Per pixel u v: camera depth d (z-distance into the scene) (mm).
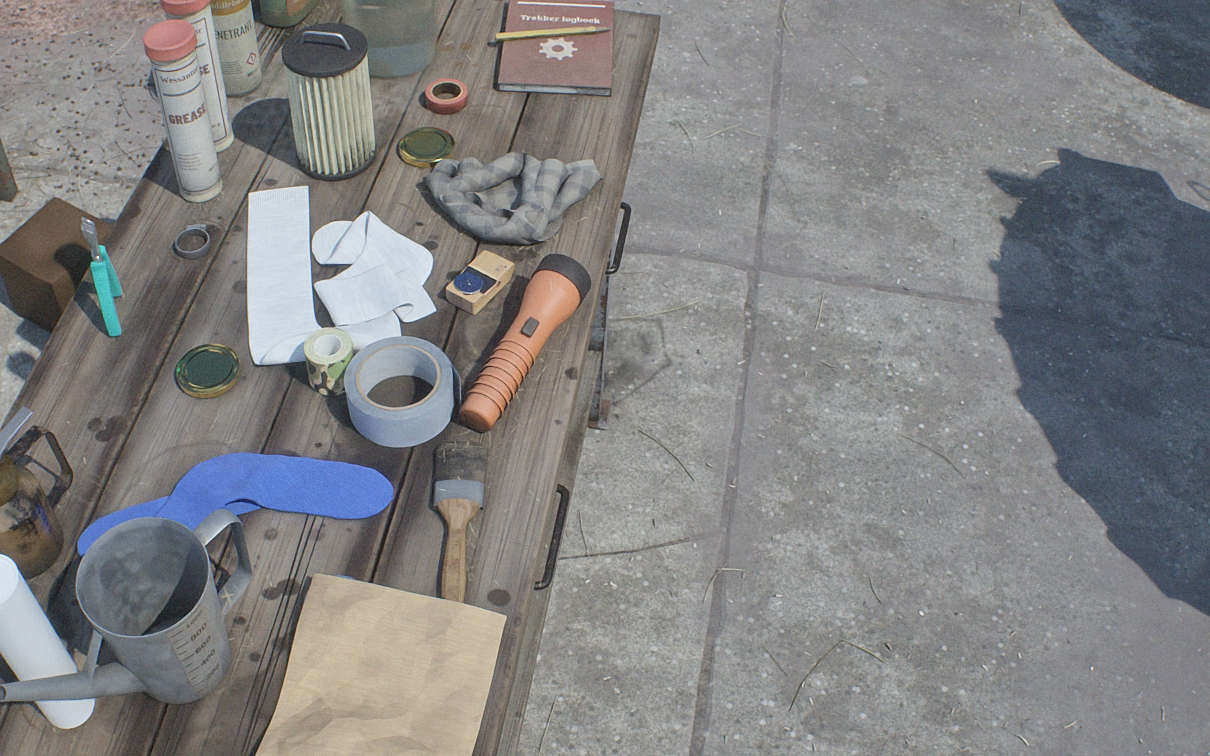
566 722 2010
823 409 2444
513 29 1720
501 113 1622
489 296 1403
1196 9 3513
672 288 2633
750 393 2462
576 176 1509
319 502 1225
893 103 3081
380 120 1606
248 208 1489
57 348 1342
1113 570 2228
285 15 1714
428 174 1541
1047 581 2209
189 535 1031
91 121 2927
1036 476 2360
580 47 1698
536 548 1209
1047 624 2152
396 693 1101
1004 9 3407
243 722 1077
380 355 1301
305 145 1501
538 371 1348
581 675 2065
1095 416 2462
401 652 1123
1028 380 2516
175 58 1328
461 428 1296
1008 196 2879
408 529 1215
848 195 2847
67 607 1138
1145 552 2255
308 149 1497
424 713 1090
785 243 2735
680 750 1985
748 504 2296
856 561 2226
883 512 2295
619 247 1681
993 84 3164
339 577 1154
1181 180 2967
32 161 2829
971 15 3372
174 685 1045
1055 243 2785
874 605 2169
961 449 2395
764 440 2391
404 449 1275
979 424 2437
